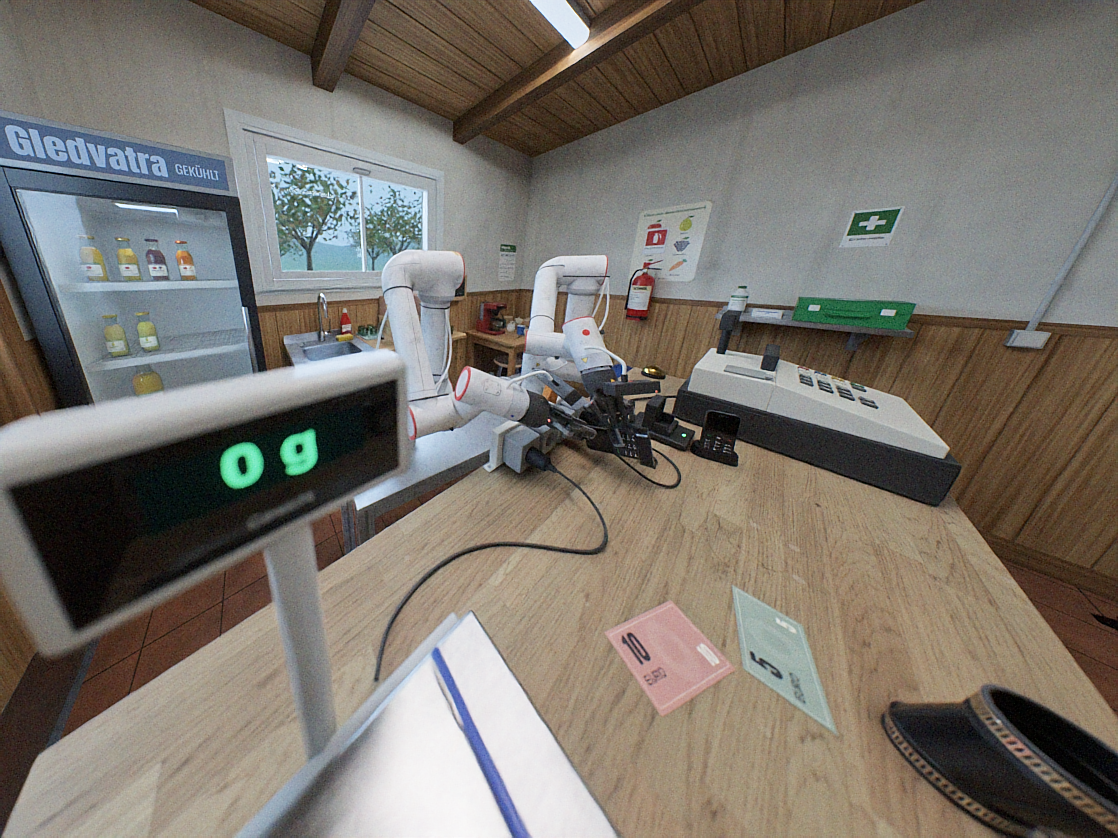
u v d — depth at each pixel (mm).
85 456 95
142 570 111
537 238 2923
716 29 1336
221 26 1272
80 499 96
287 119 1498
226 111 1337
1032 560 1163
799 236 1544
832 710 273
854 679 294
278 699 280
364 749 196
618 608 355
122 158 824
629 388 526
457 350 1992
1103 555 1064
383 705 216
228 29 1288
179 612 1021
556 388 514
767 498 527
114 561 105
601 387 588
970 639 325
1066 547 1111
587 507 507
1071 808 188
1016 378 1145
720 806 224
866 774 238
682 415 799
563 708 274
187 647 926
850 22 1298
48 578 95
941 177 1213
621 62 1547
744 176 1681
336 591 374
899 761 244
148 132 1201
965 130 1161
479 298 2779
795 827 215
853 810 222
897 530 462
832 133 1417
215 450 118
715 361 814
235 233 1025
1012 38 1071
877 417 563
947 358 1255
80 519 97
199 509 119
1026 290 1109
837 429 586
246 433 124
